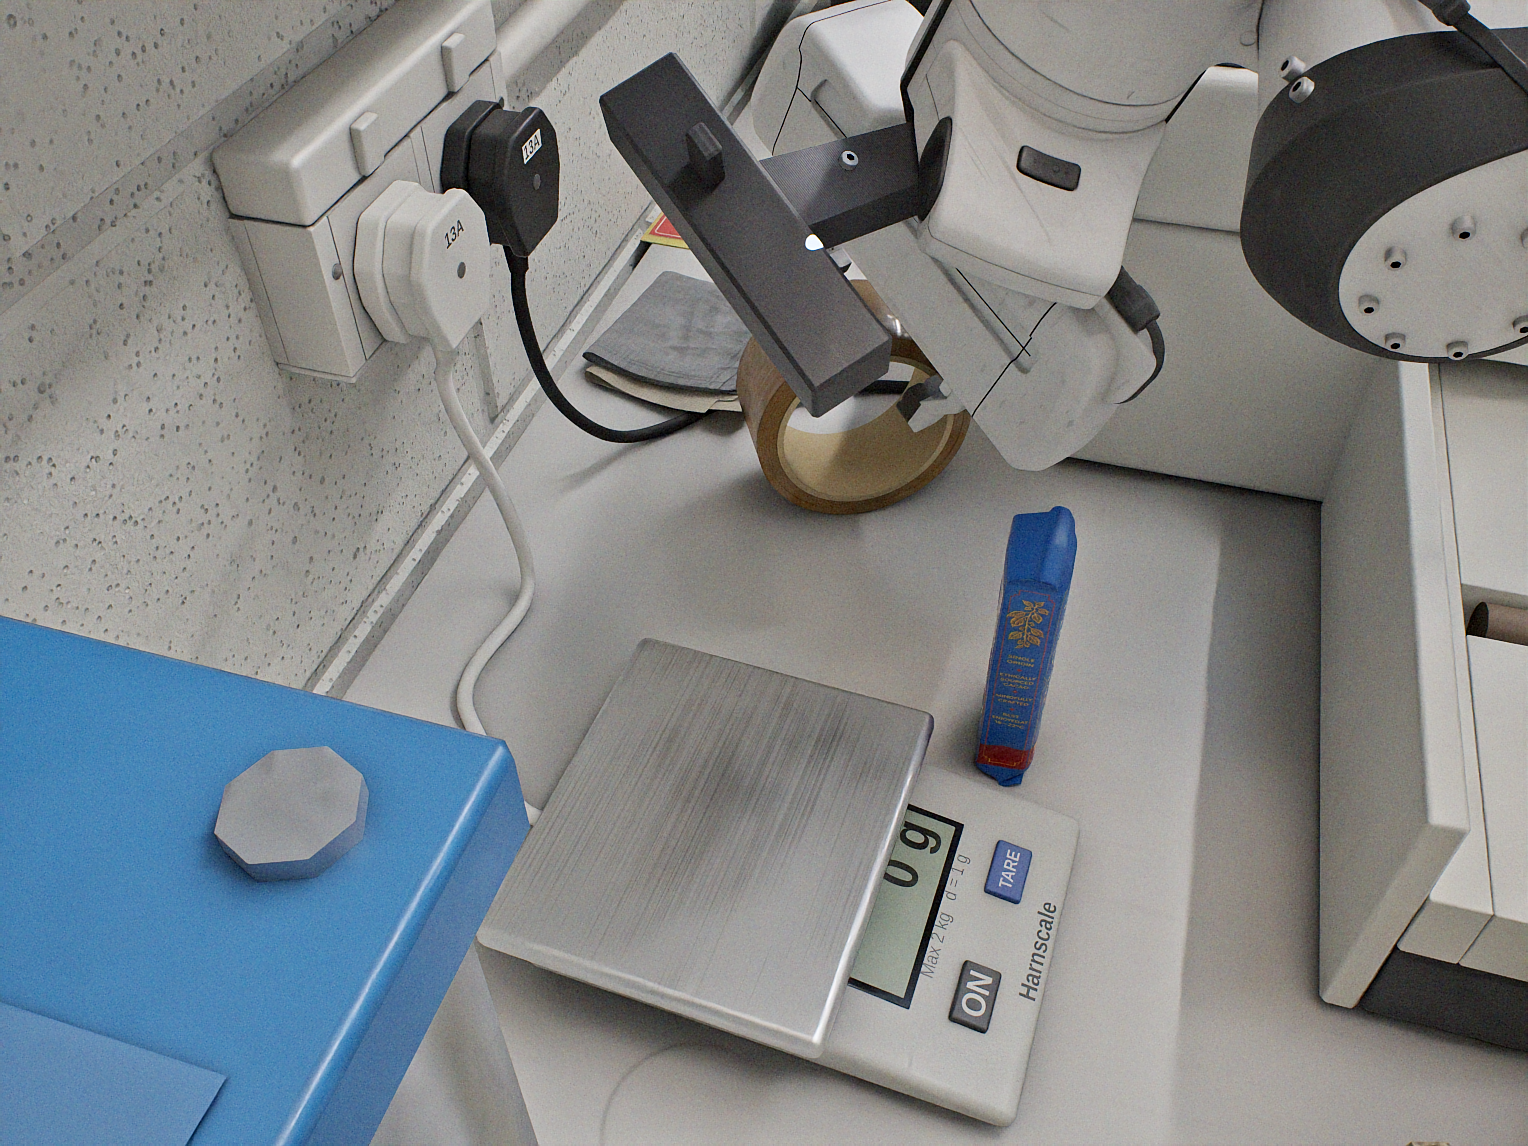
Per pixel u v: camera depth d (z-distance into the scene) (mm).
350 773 63
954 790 484
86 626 411
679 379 684
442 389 511
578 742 529
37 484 380
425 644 569
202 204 424
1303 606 576
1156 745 524
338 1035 55
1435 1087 424
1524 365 574
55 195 366
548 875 439
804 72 516
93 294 386
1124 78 399
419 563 619
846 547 607
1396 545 462
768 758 472
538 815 492
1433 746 385
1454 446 536
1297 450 599
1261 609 575
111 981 57
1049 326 472
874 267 534
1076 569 595
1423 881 383
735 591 588
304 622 533
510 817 68
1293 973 453
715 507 628
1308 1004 445
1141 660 555
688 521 622
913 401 566
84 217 383
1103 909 472
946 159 410
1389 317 343
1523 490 516
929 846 466
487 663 560
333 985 57
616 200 765
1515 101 301
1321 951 450
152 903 60
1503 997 409
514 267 546
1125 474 641
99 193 381
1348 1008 444
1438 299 333
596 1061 435
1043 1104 422
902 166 439
